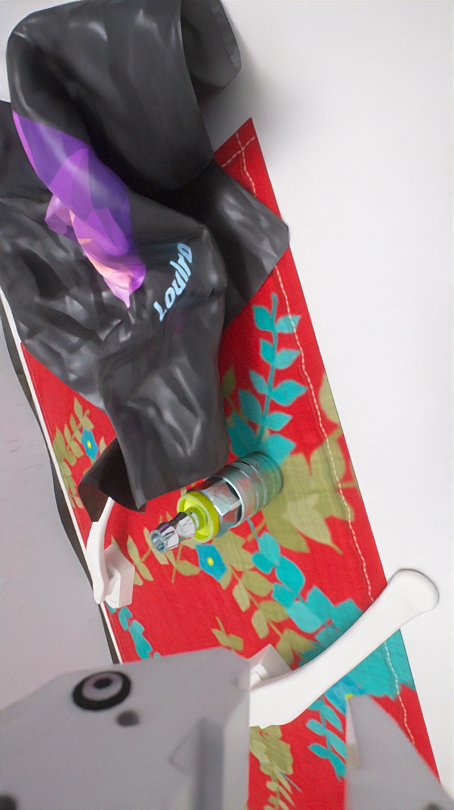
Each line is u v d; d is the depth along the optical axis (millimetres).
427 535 133
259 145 140
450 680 140
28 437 343
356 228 125
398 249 118
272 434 168
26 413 351
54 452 341
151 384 145
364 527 148
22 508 346
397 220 116
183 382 139
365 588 154
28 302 216
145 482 140
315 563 169
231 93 143
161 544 131
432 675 144
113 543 303
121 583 285
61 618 336
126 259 151
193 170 129
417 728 153
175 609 262
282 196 140
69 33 98
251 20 132
